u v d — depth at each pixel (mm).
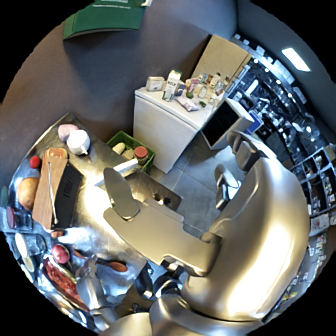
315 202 769
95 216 268
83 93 349
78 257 176
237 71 1001
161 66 728
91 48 180
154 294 271
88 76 300
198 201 1356
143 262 251
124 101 708
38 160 209
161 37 406
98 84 395
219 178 137
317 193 834
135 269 230
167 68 823
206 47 899
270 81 1966
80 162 319
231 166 1886
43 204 127
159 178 1330
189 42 649
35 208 107
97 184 249
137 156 761
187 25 382
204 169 1625
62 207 182
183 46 661
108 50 261
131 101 785
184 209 1251
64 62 128
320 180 818
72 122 368
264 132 3229
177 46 610
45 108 189
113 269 201
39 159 216
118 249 247
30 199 119
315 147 1030
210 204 1391
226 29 694
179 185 1374
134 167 342
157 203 55
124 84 572
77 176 266
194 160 1638
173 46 579
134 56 428
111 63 351
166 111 682
